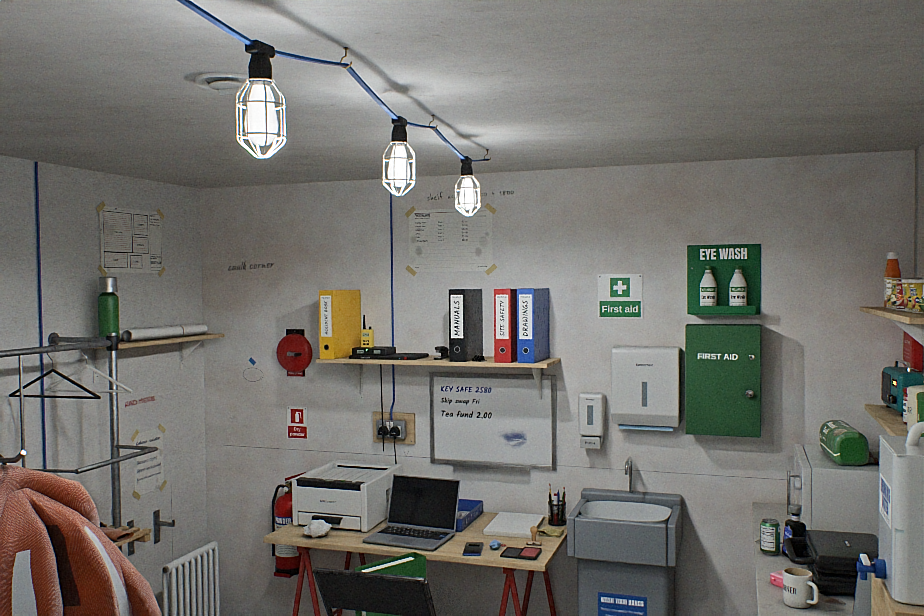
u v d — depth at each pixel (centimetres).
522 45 180.0
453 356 367.5
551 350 383.1
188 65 193.5
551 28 168.1
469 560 329.4
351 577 298.2
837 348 344.5
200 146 306.7
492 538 354.2
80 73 199.7
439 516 362.1
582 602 348.2
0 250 321.8
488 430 393.0
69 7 152.4
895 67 202.2
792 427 351.2
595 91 224.4
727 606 362.4
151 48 179.3
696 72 205.0
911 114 260.6
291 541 354.9
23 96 223.2
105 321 358.8
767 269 352.0
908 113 258.9
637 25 166.7
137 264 394.3
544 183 381.2
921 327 308.4
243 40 144.9
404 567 322.2
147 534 331.5
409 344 405.6
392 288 405.9
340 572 298.9
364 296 412.3
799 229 347.5
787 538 274.1
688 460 365.4
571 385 380.8
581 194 376.0
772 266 351.4
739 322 356.4
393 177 215.9
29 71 197.4
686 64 197.3
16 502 116.1
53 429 346.8
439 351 378.6
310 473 385.7
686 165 361.0
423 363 372.2
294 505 374.5
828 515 298.0
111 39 172.5
